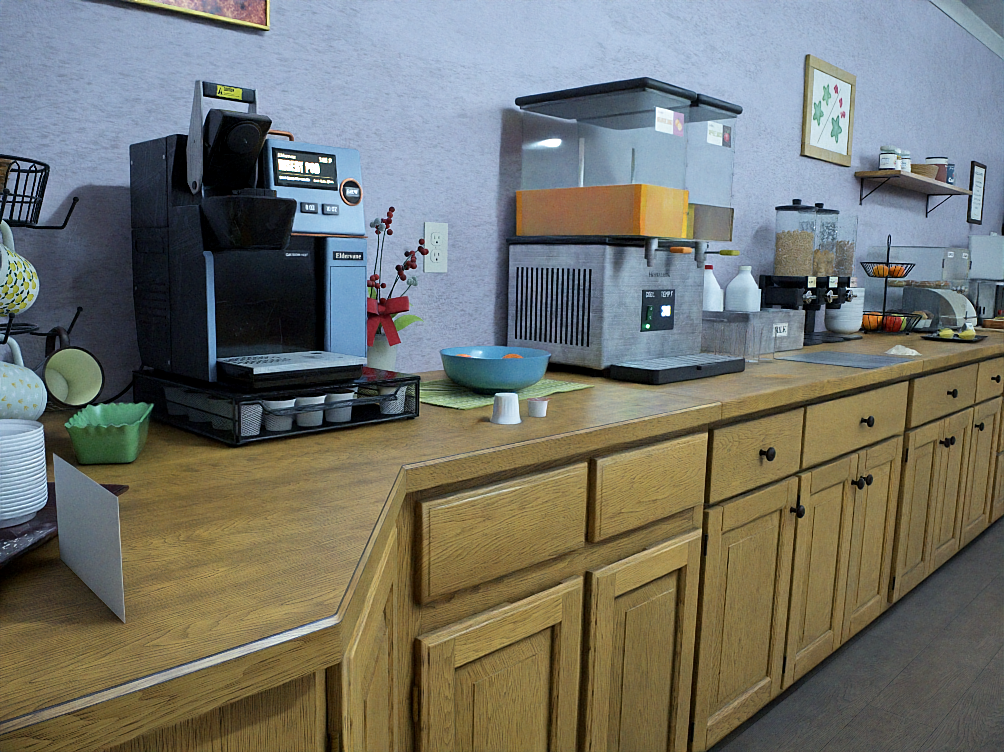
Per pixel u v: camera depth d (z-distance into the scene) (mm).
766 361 2303
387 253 1825
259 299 1251
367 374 1346
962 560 3359
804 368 2160
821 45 3213
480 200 2005
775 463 1863
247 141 1179
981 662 2464
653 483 1469
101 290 1399
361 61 1718
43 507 821
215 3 1462
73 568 666
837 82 3315
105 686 489
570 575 1362
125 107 1391
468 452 1132
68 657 523
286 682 603
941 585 3087
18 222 1076
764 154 2973
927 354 2606
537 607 1277
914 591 3028
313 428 1207
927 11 4022
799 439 1941
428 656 1124
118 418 1130
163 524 795
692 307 2112
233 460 1055
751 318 2423
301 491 922
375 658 861
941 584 3097
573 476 1303
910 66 3922
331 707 676
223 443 1149
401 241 1849
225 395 1122
